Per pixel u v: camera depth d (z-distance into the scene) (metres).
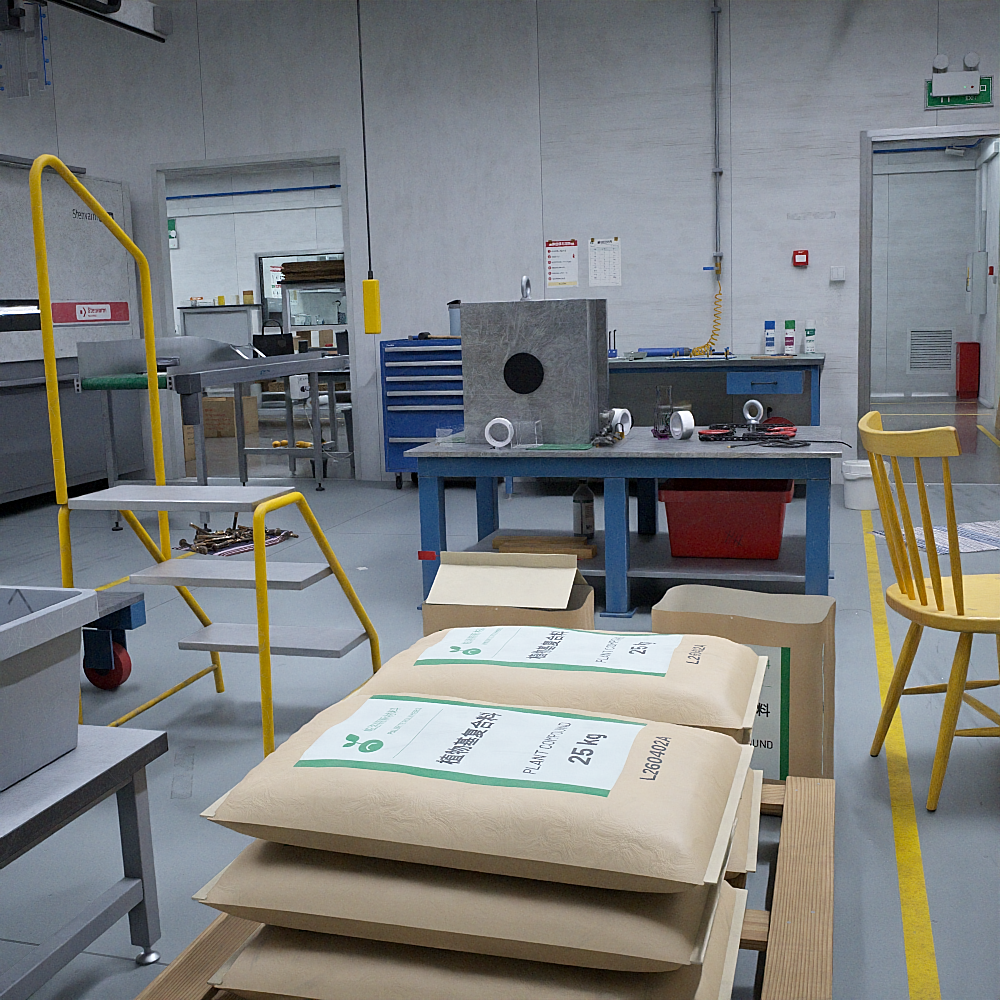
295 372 7.435
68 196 7.549
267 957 1.679
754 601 2.838
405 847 1.586
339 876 1.643
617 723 1.816
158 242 8.391
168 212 16.078
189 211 15.988
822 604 2.754
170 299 8.515
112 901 1.986
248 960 1.684
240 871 1.688
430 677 2.124
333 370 8.539
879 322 13.826
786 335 7.169
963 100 6.807
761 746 2.607
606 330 4.823
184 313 12.667
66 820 1.860
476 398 4.617
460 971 1.610
